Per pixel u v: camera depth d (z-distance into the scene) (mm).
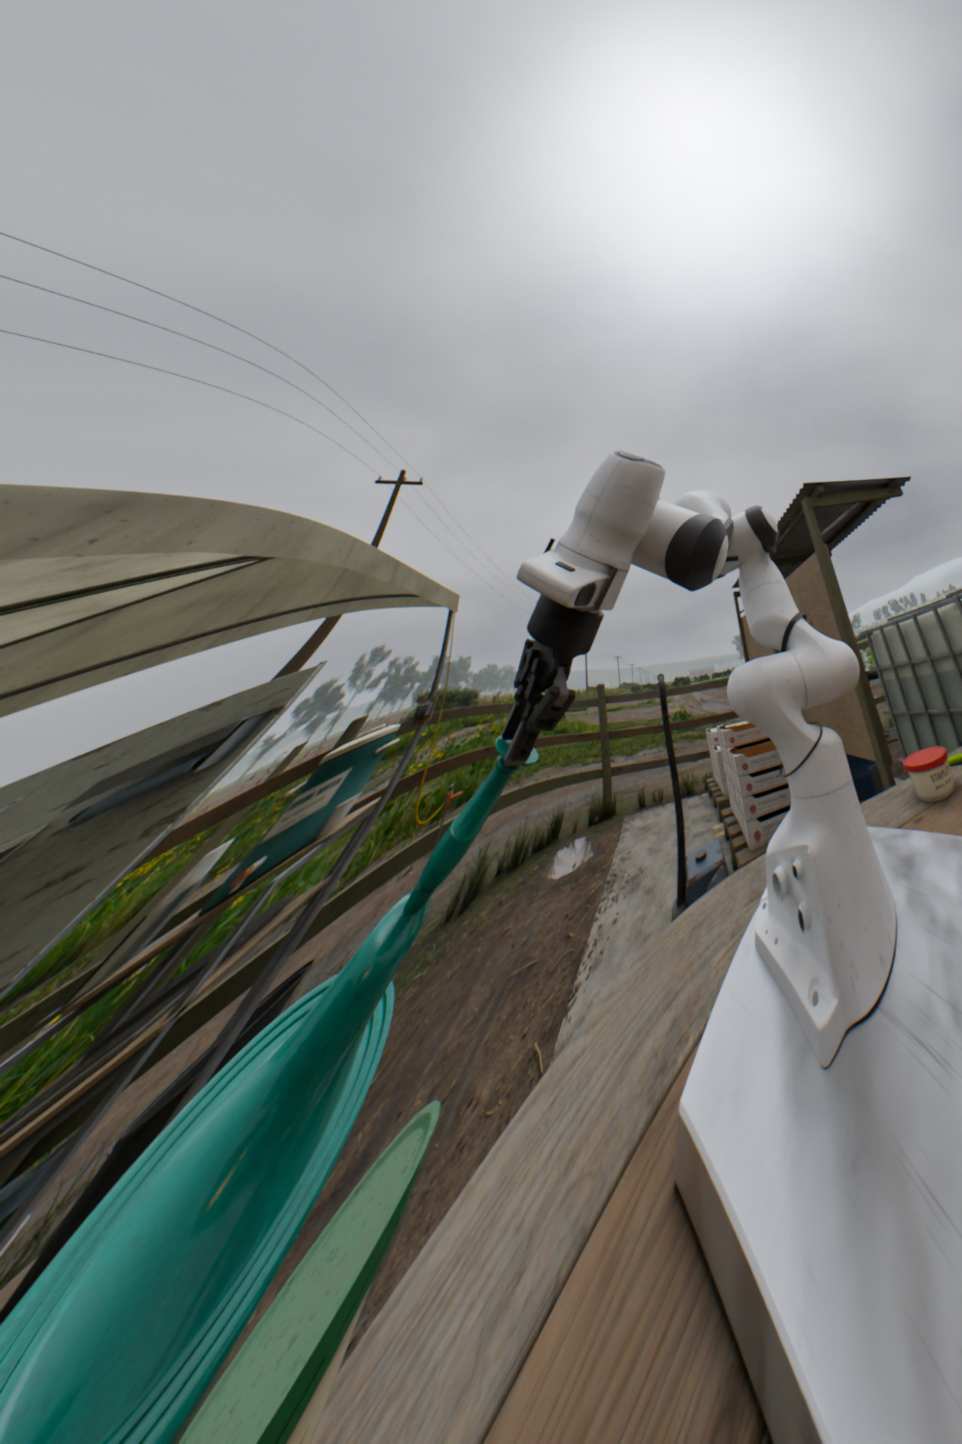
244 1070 204
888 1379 235
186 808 2008
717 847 1016
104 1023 2952
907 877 376
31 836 1982
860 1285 248
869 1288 247
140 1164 191
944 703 1046
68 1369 172
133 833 1976
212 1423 306
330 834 1829
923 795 522
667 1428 263
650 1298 285
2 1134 1579
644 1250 295
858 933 322
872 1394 235
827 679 536
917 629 1243
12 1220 1476
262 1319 323
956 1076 275
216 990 1886
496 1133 1147
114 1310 175
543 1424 284
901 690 1281
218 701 2208
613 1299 292
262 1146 186
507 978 1469
